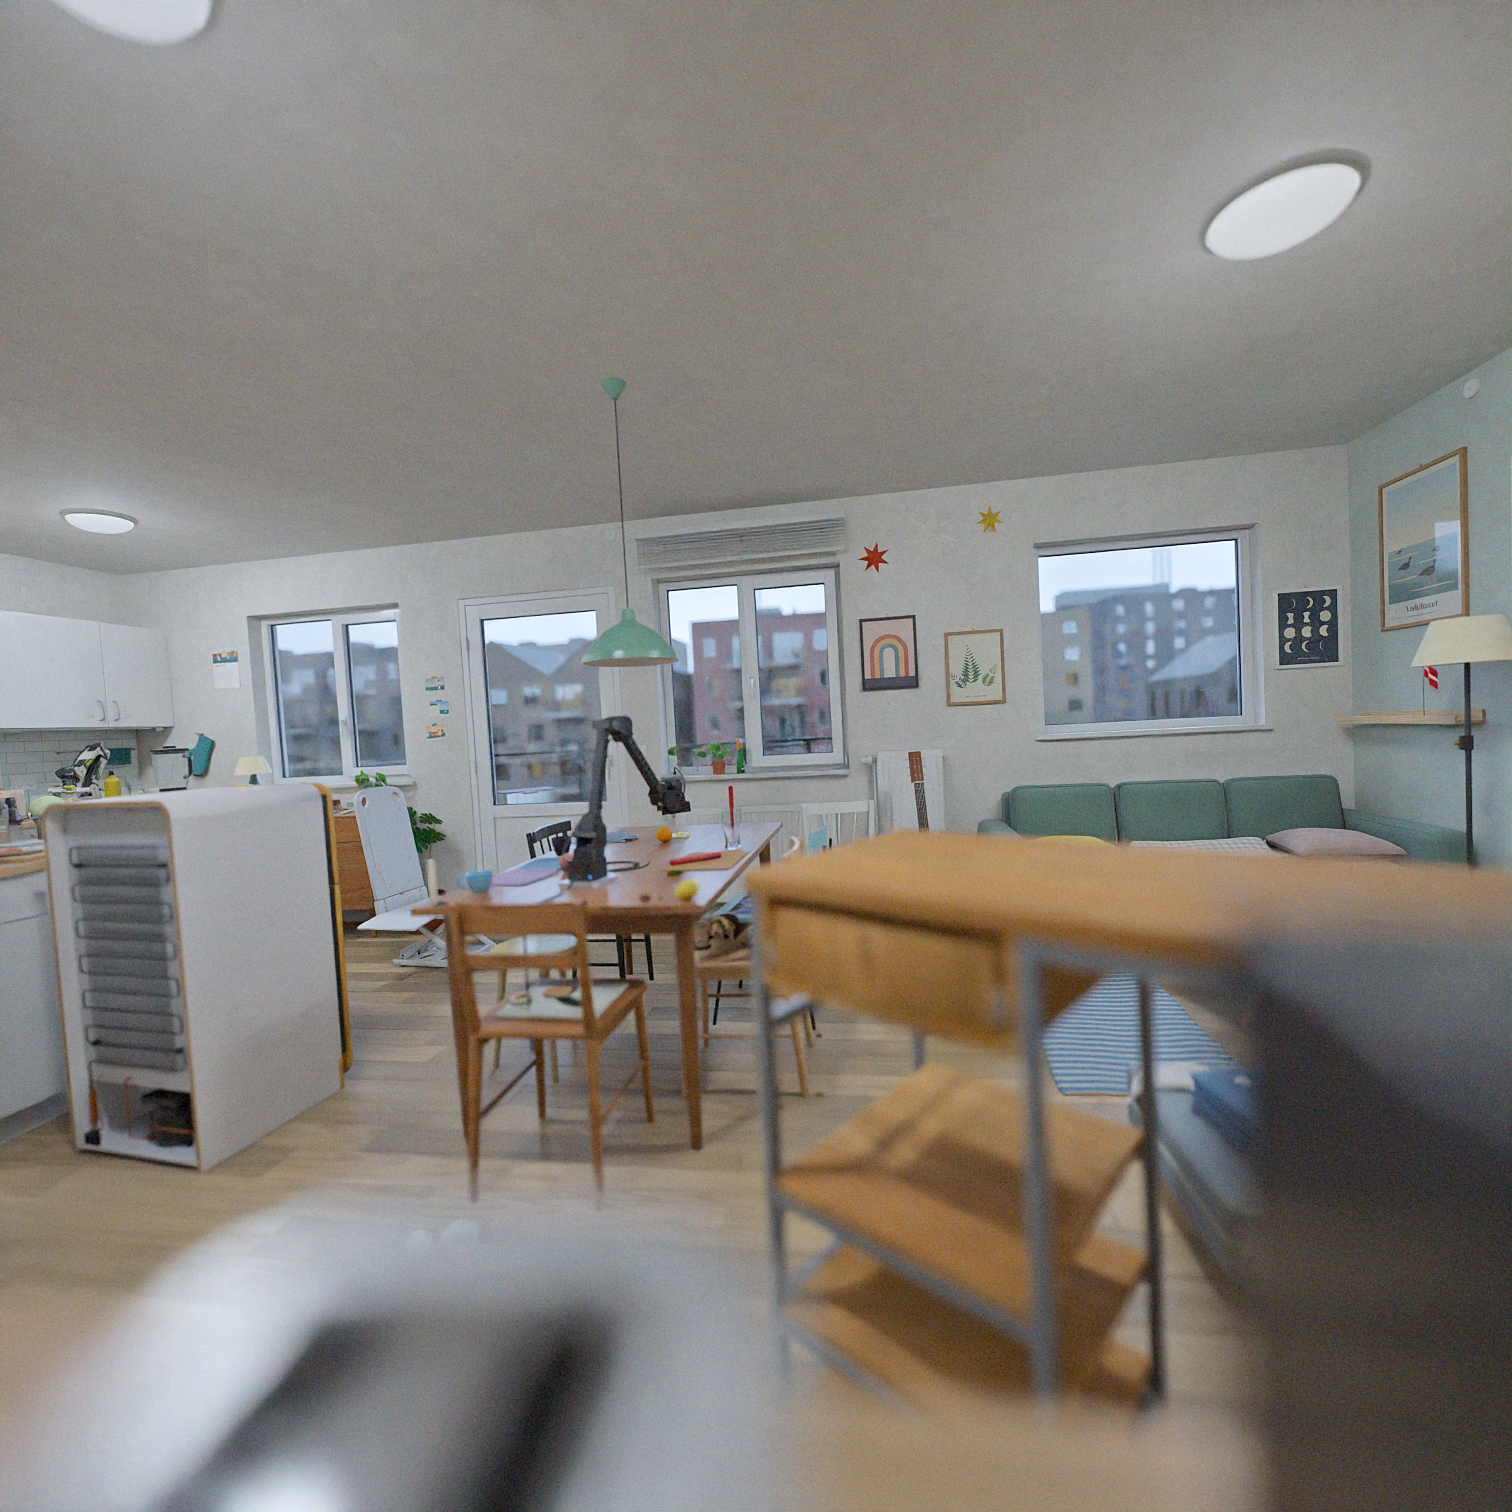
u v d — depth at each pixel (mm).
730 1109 2287
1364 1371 146
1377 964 147
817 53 1442
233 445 3124
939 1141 1258
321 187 1716
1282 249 2043
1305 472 3910
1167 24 1421
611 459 3519
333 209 1788
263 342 2352
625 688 4618
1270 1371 187
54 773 4731
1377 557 3679
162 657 5136
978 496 4199
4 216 1753
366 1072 2687
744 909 3016
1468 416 3081
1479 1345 116
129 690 4899
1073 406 3196
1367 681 3799
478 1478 149
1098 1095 2251
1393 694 3611
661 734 4610
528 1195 1913
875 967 1013
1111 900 886
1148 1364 1255
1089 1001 2960
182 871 2073
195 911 2103
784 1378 155
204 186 1694
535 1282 177
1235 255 2062
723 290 2207
